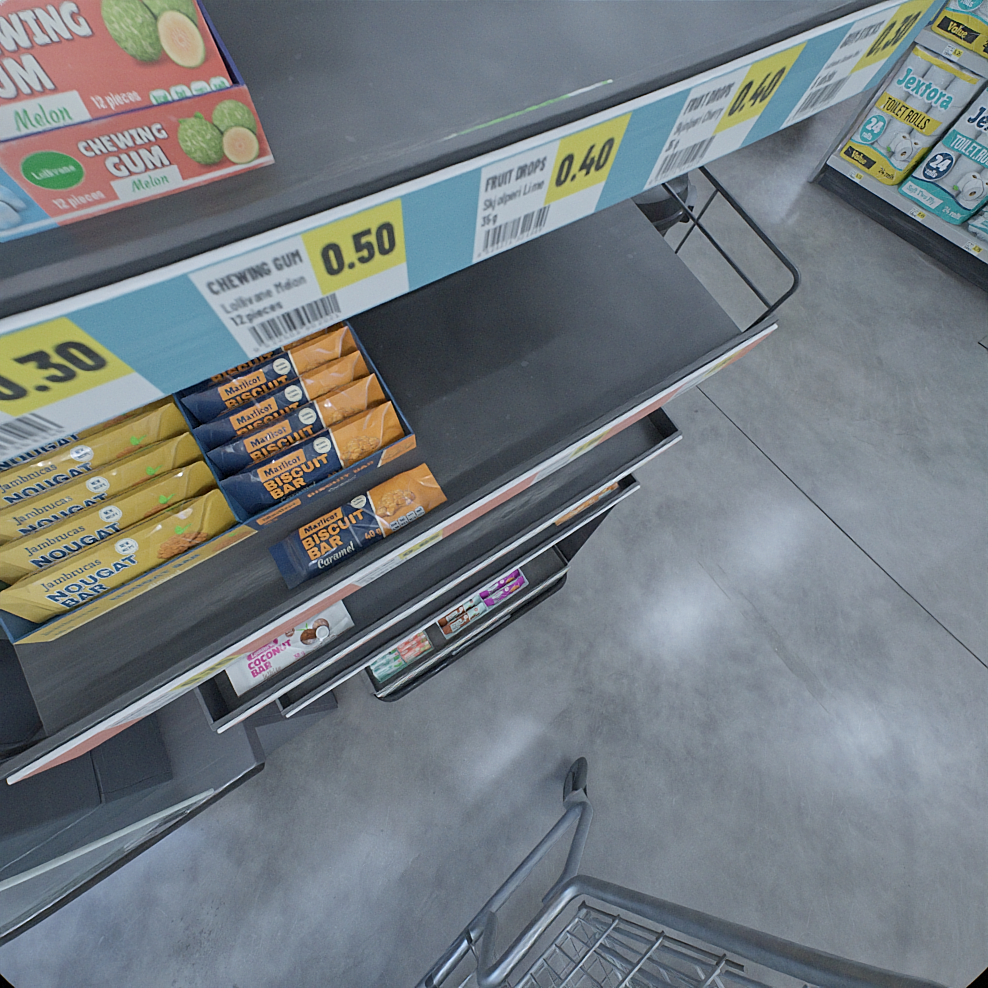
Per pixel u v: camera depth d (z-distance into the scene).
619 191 0.207
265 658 0.440
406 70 0.201
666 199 1.329
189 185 0.167
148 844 0.585
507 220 0.180
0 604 0.251
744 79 0.190
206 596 0.291
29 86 0.132
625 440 0.581
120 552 0.261
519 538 0.495
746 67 0.184
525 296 0.395
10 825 0.405
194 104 0.148
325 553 0.293
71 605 0.263
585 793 1.079
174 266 0.123
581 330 0.391
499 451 0.348
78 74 0.135
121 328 0.128
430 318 0.376
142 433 0.284
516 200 0.173
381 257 0.159
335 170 0.179
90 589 0.263
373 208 0.140
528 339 0.382
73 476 0.277
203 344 0.148
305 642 0.449
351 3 0.209
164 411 0.291
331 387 0.314
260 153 0.171
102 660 0.274
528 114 0.153
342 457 0.306
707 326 0.410
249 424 0.297
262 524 0.301
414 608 0.459
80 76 0.135
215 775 0.609
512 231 0.188
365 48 0.201
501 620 1.237
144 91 0.143
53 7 0.125
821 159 2.276
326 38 0.200
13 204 0.145
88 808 0.479
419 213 0.152
